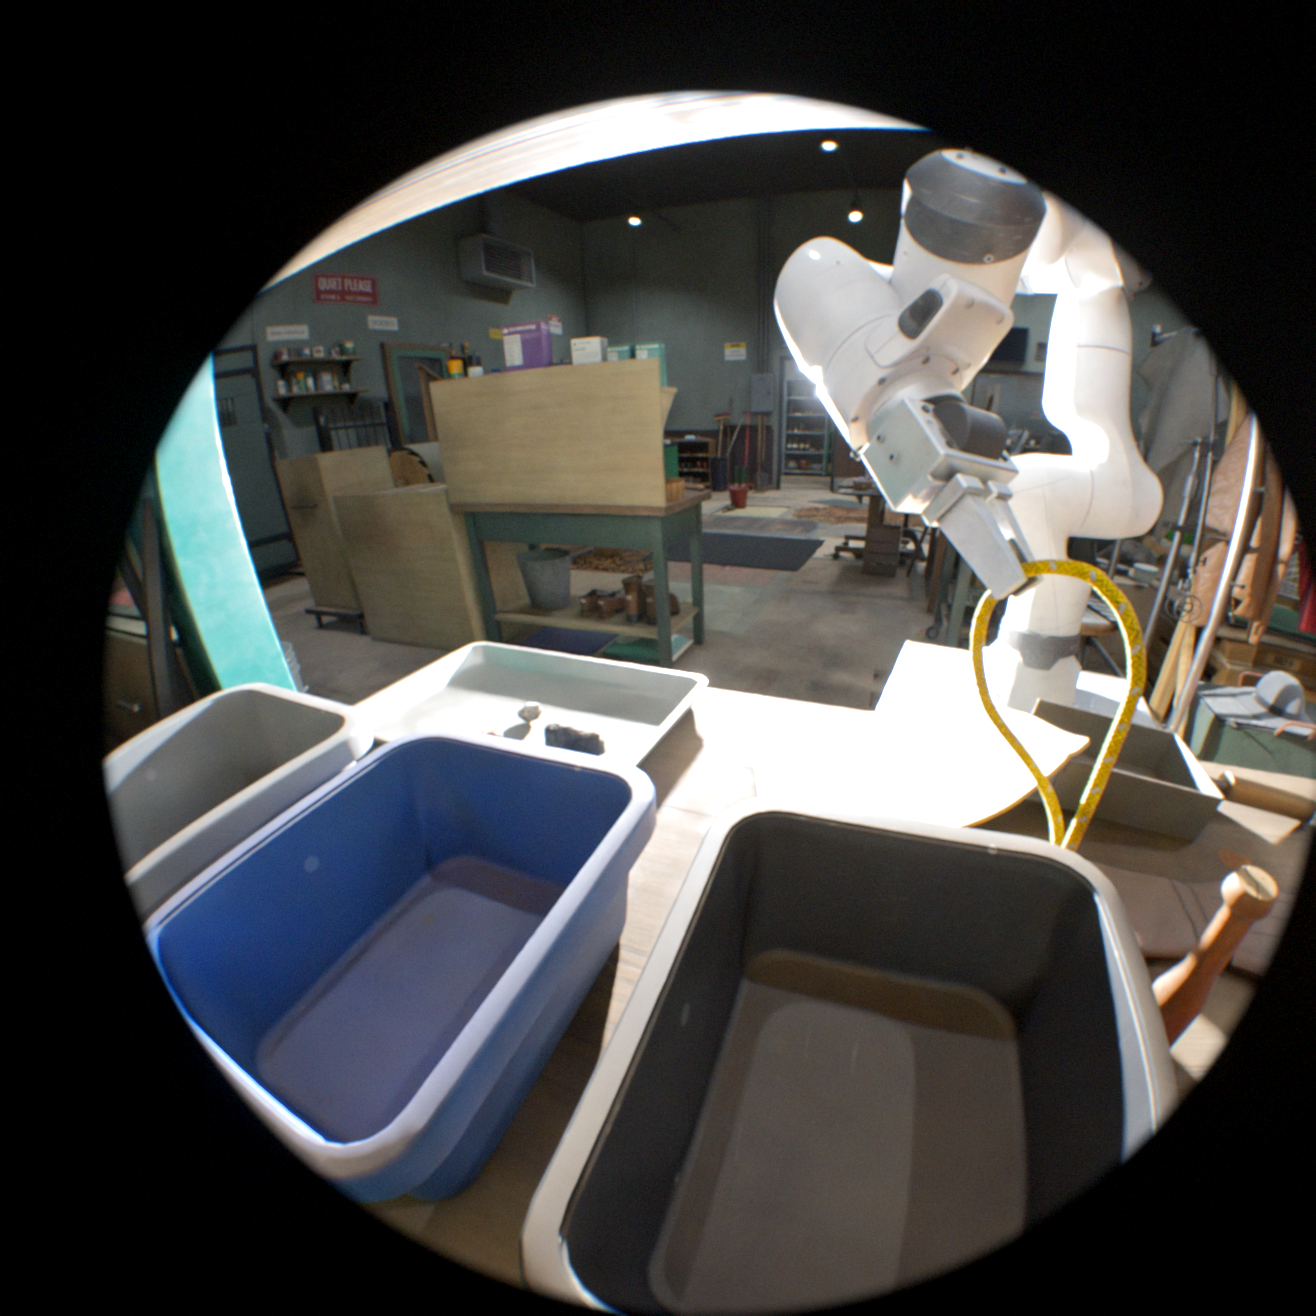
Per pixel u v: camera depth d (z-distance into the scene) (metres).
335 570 3.053
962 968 0.312
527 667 0.738
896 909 0.310
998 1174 0.221
